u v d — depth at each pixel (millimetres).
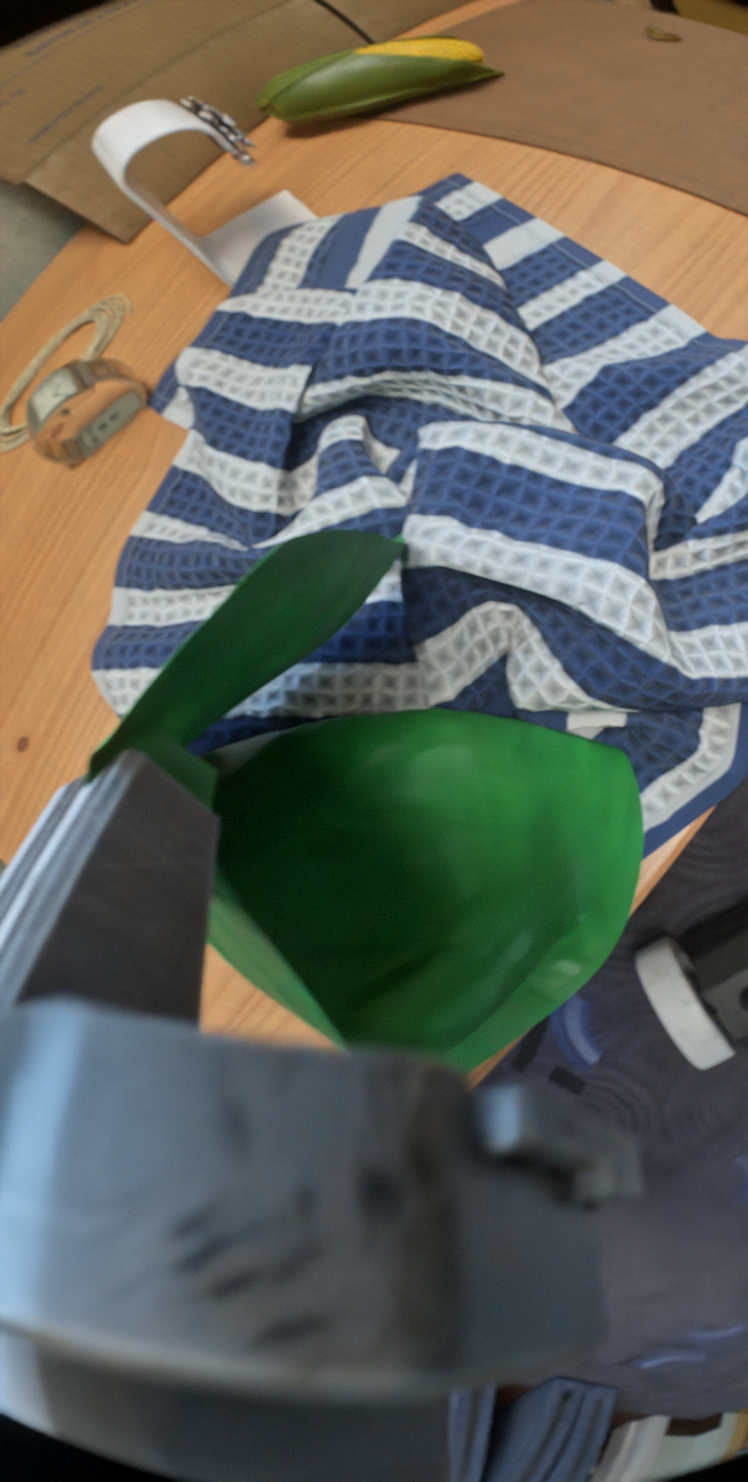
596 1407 798
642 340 256
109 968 78
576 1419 756
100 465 333
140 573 309
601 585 206
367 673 283
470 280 242
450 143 287
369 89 265
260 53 265
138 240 344
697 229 251
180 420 317
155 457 323
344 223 271
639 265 259
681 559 233
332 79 253
